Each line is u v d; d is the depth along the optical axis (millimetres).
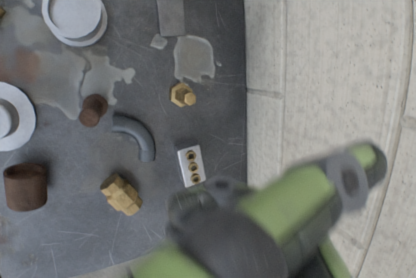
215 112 489
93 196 431
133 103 413
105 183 409
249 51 470
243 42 468
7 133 307
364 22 237
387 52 221
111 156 424
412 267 221
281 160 448
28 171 357
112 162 428
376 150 64
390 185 246
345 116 291
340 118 299
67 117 372
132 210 423
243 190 83
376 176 59
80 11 286
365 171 56
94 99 368
